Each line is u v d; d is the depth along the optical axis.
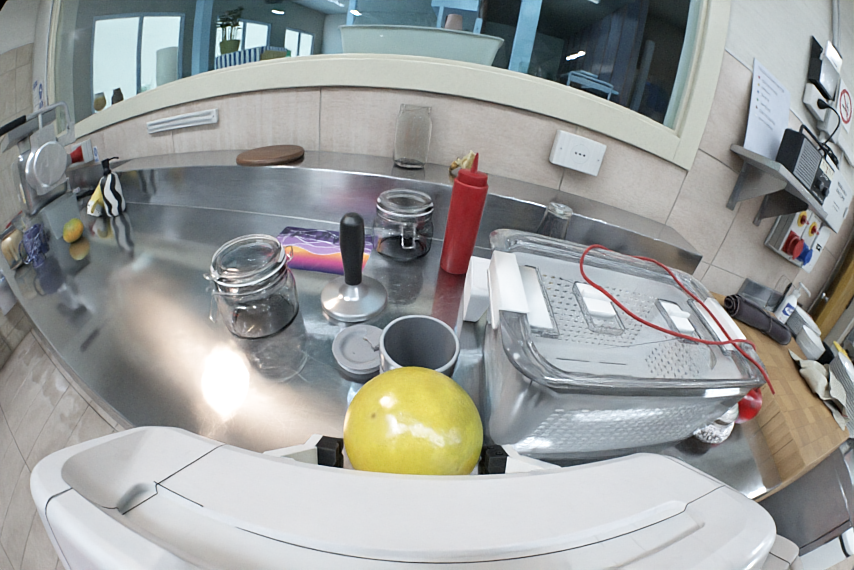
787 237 0.542
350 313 0.387
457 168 0.664
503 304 0.202
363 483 0.071
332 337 0.364
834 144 0.334
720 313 0.252
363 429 0.106
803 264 0.537
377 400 0.111
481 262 0.451
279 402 0.275
